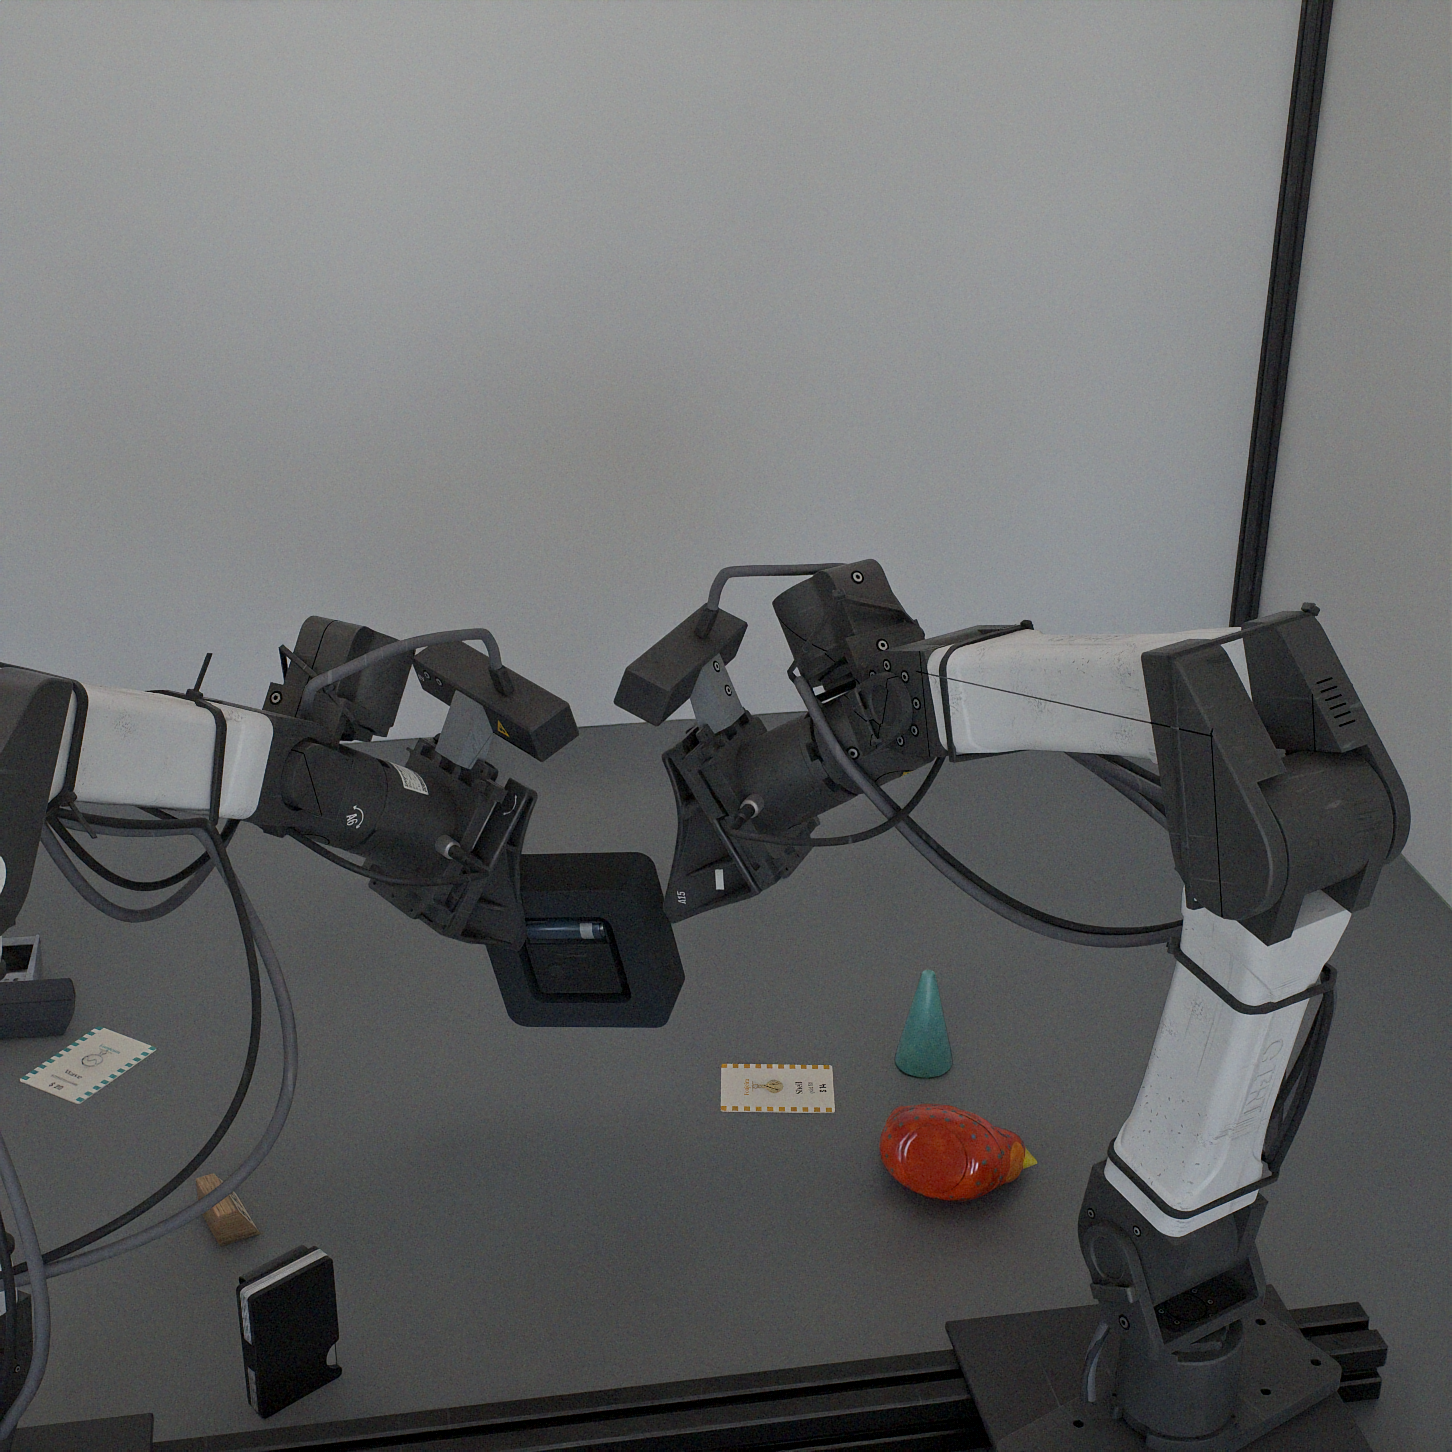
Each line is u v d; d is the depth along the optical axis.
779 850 1.308
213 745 1.132
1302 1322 1.287
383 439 1.924
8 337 1.832
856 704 1.217
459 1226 1.423
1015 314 1.974
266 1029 1.623
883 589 1.269
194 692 1.135
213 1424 1.265
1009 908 1.230
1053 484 2.051
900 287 1.945
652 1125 1.521
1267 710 1.045
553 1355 1.317
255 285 1.848
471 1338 1.330
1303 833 0.986
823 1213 1.438
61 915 1.765
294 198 1.824
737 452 1.985
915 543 2.053
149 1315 1.346
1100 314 1.988
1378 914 1.779
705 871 1.340
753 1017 1.641
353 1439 1.201
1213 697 0.994
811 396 1.974
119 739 1.067
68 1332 1.332
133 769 1.081
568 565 2.003
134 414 1.877
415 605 1.995
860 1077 1.573
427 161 1.829
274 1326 1.250
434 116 1.815
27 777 0.980
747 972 1.696
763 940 1.738
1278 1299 1.296
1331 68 1.894
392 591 1.985
